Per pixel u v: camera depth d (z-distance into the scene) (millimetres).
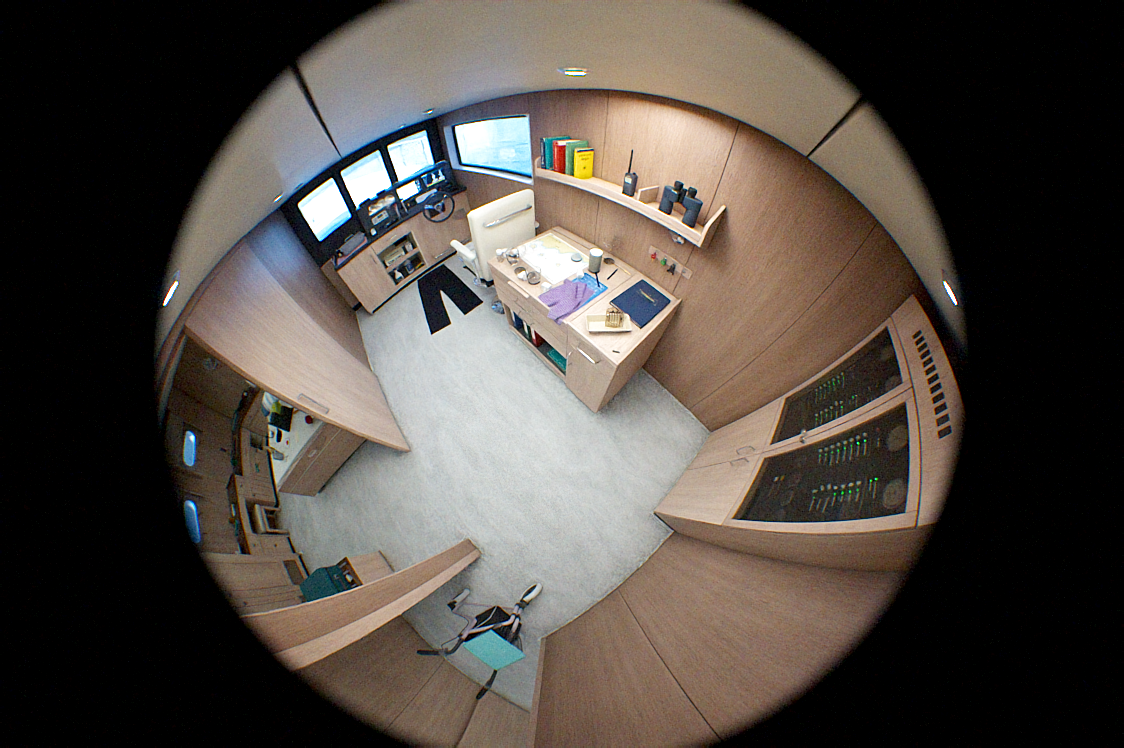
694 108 408
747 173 485
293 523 1047
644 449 1708
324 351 1110
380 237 1749
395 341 2160
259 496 796
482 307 2327
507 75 256
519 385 1948
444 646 805
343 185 1204
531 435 1765
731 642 243
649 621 654
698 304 1163
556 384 1953
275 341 571
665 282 1255
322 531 1135
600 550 1359
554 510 1510
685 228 761
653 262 1223
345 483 1445
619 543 1379
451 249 2636
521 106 855
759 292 802
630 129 677
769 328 854
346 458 1478
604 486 1589
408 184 1730
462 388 1931
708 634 351
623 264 1384
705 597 568
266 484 1015
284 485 861
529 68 213
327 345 1192
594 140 845
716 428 1654
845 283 388
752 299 857
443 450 1687
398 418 1787
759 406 1157
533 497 1553
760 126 254
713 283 997
